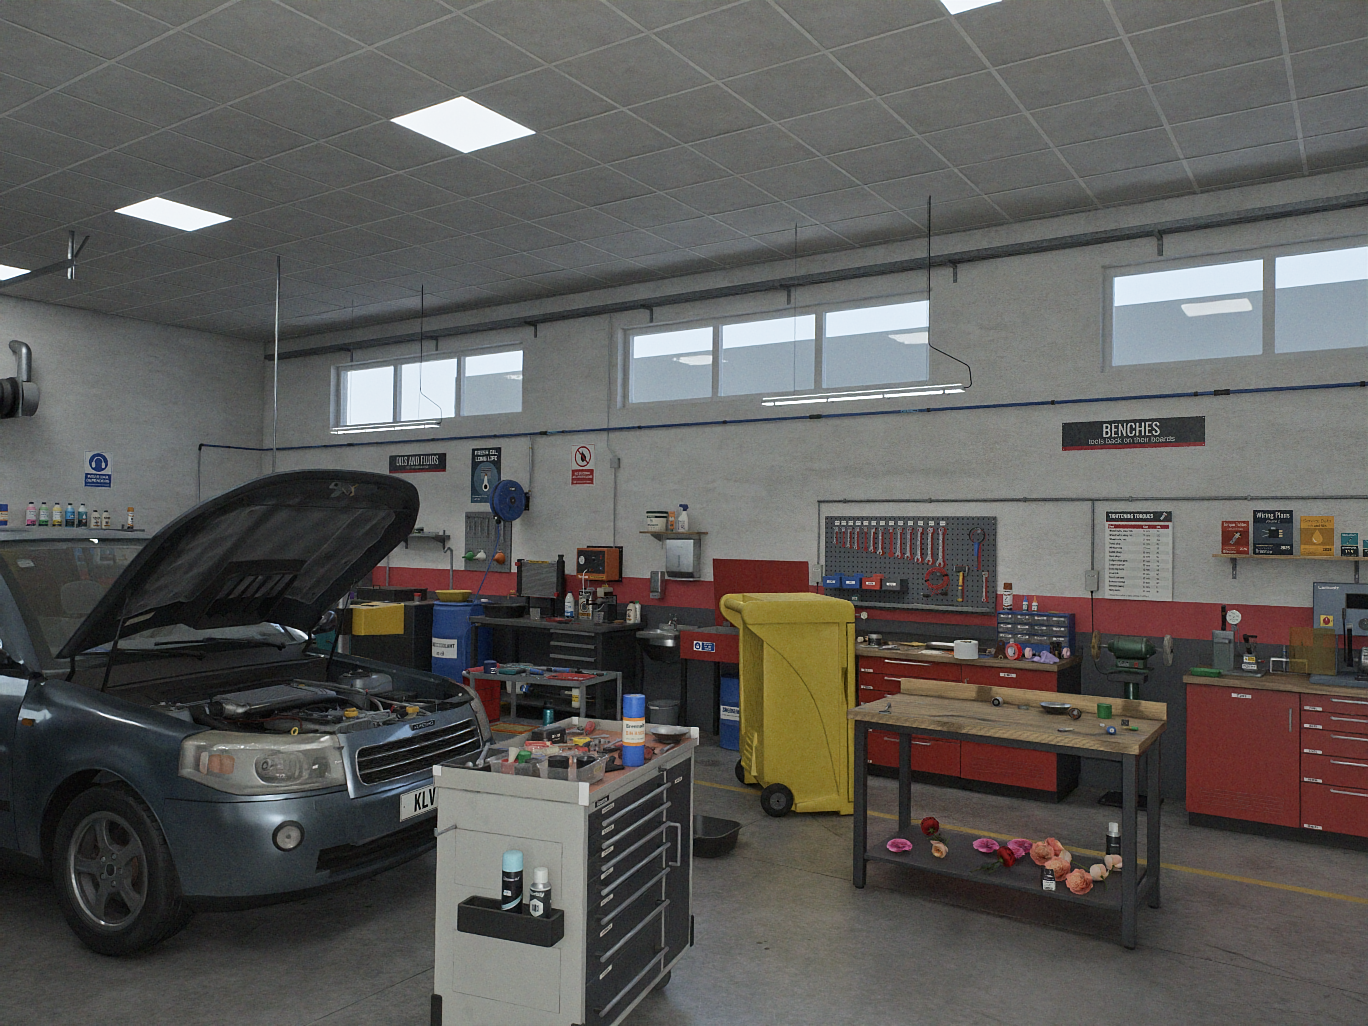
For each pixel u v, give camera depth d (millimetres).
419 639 9924
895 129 5705
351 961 3978
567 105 5445
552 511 9785
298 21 4585
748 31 4619
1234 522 6374
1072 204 6936
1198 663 6608
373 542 5281
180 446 11612
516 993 3044
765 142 5918
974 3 4334
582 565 9296
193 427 11740
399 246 8193
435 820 4453
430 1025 3147
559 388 9774
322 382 11841
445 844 3150
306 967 3918
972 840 5119
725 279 8738
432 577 10709
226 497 4125
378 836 4119
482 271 8941
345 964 3950
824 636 6170
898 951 4149
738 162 6242
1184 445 6683
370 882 4874
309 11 4494
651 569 9104
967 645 6704
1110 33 4590
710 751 7935
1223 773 5921
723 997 3714
